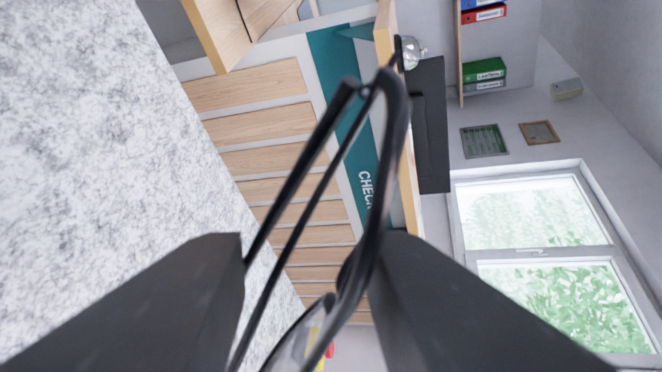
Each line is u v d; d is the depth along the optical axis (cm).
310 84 91.5
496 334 6.6
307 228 130.1
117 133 36.9
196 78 95.8
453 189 248.3
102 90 35.5
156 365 5.7
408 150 85.8
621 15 227.8
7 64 27.3
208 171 51.6
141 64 40.9
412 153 103.7
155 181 41.5
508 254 194.9
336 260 140.8
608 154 222.9
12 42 27.8
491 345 6.3
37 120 29.2
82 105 33.3
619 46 234.1
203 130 51.3
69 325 6.6
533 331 6.7
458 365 5.9
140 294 7.6
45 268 28.8
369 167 106.4
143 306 7.2
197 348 6.4
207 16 68.1
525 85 308.3
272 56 87.9
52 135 30.3
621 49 232.1
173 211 43.9
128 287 7.9
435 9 279.4
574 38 302.0
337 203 118.5
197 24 67.4
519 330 6.8
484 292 8.0
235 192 58.2
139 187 39.1
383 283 9.2
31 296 27.5
